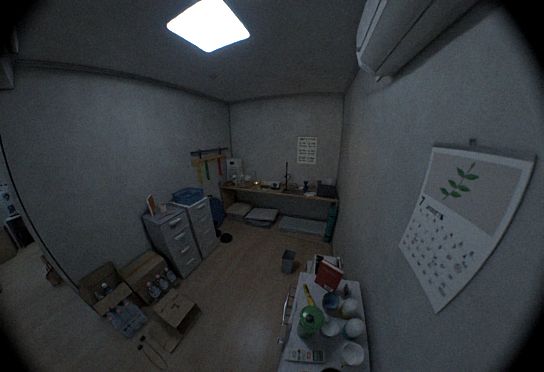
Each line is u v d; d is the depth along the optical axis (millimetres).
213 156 2285
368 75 794
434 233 268
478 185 147
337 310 526
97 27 280
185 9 391
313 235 2216
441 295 185
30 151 314
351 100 1377
